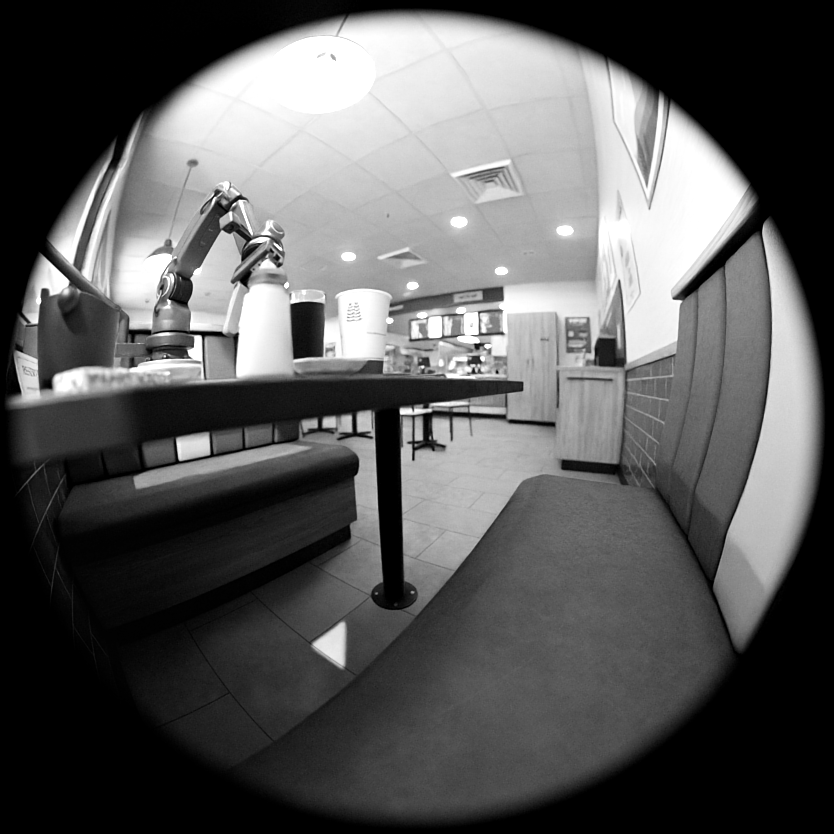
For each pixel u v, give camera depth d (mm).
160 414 102
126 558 464
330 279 4853
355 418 3970
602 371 2027
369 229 3117
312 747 122
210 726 280
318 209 2524
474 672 211
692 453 397
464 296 5763
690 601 223
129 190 1131
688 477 391
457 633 268
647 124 382
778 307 130
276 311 230
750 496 180
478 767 104
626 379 1891
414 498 1844
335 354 7985
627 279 1529
